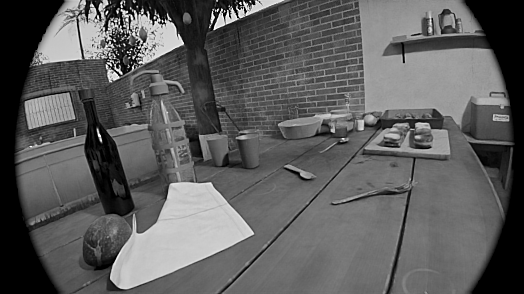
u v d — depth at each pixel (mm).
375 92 2321
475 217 315
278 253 323
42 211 2337
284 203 468
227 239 367
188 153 578
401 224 345
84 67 6486
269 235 368
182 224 424
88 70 6598
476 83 1727
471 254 246
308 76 2731
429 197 404
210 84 3160
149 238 388
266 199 496
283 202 473
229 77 3531
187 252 344
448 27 1637
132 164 3321
